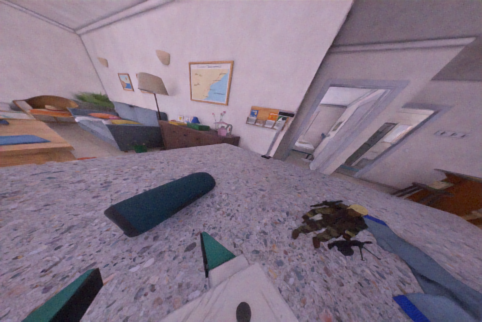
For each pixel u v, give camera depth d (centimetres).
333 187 47.8
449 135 182.8
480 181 107.0
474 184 121.2
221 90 137.7
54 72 229.2
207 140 139.9
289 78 102.3
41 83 224.5
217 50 120.2
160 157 45.2
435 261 21.5
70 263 13.6
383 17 99.7
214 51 122.1
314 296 14.7
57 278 12.4
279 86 108.8
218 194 30.3
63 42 221.5
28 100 213.6
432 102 177.1
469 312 15.9
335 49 141.6
